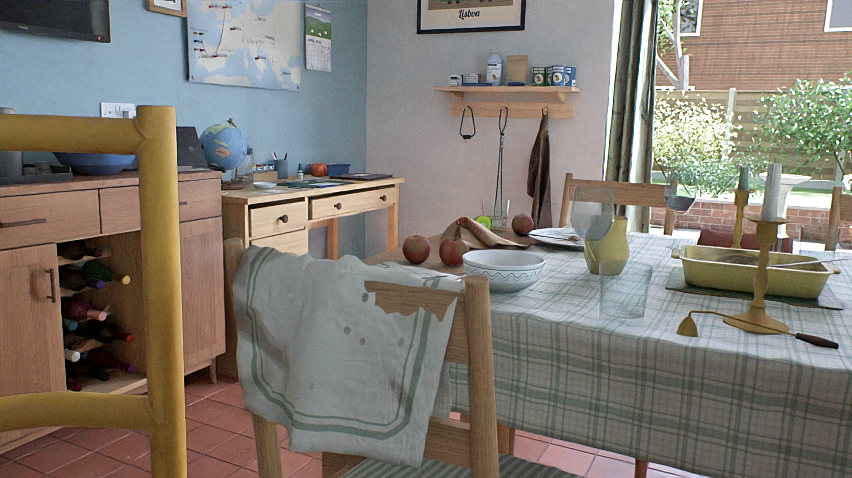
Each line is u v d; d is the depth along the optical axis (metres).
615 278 1.316
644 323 1.010
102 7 2.299
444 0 3.733
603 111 3.430
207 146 2.679
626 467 2.053
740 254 1.348
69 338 2.294
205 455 2.061
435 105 3.863
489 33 3.651
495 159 3.740
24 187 1.803
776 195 0.984
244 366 0.795
